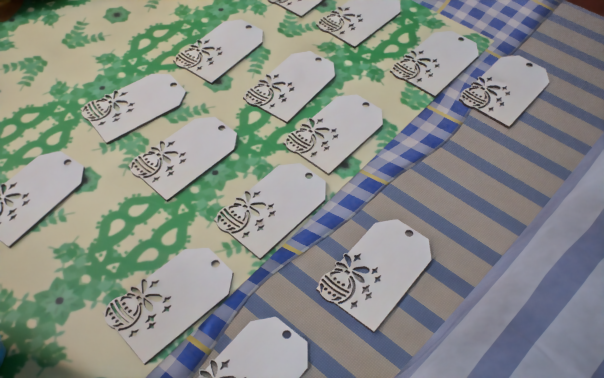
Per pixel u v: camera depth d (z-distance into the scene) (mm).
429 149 483
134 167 470
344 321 396
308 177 466
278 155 480
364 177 467
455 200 454
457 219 443
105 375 375
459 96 519
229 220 441
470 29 571
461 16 584
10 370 377
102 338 389
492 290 331
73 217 447
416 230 438
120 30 576
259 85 524
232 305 403
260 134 494
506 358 285
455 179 466
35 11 596
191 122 498
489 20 580
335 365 378
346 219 444
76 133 497
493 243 431
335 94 521
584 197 355
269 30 574
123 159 480
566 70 538
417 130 496
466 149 484
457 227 439
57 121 505
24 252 429
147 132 497
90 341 388
